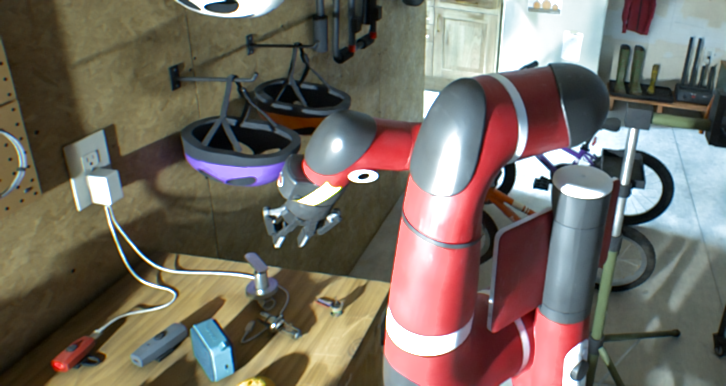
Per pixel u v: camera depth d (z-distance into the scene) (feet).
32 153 3.242
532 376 2.915
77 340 3.348
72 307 3.655
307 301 4.019
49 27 3.244
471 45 15.242
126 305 3.773
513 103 2.010
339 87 7.296
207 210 4.917
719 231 11.082
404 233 2.146
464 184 1.963
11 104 3.009
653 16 16.286
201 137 4.490
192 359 3.453
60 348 3.403
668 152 14.213
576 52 14.442
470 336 2.580
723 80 16.488
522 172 12.273
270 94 5.414
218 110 4.883
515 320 2.796
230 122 4.646
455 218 2.022
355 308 4.017
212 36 4.675
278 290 4.082
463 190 1.982
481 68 15.483
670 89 17.141
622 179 5.609
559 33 14.282
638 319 8.497
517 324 2.792
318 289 4.143
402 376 2.383
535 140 2.090
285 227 3.408
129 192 4.006
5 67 2.952
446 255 2.090
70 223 3.556
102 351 3.422
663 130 15.510
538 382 2.885
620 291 8.923
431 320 2.226
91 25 3.517
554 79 2.182
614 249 5.871
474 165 1.948
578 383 2.887
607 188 2.507
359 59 7.828
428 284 2.148
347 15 7.244
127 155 3.943
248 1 3.829
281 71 5.828
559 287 2.647
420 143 2.022
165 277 4.055
